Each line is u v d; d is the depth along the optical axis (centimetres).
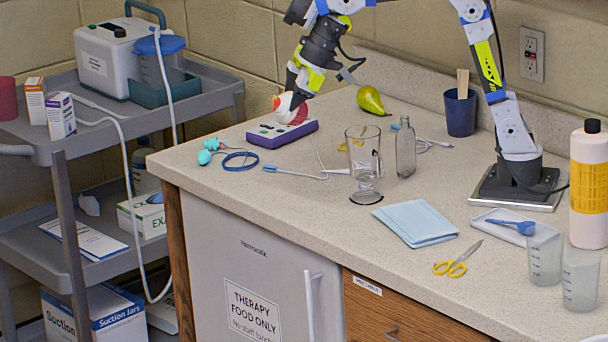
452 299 263.2
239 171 317.9
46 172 419.4
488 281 268.9
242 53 400.4
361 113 347.2
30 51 404.8
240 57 401.7
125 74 375.8
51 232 384.7
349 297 291.5
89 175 429.9
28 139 348.2
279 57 388.5
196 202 326.5
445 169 315.9
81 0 411.3
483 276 270.8
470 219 293.0
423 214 291.5
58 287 361.4
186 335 348.0
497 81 290.5
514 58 324.0
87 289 394.2
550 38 314.1
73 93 385.8
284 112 290.4
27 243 383.8
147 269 455.0
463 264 274.0
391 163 319.7
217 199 310.6
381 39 355.4
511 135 295.4
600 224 276.8
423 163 319.2
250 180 313.4
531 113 322.6
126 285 424.8
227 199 307.7
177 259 339.3
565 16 308.9
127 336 387.4
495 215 293.6
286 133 329.8
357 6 283.6
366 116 345.4
